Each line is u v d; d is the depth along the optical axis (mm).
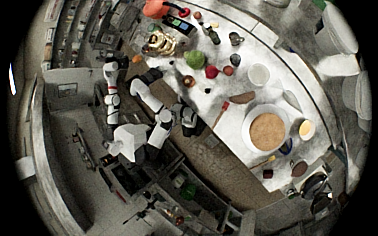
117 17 845
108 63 616
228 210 1603
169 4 527
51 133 913
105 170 997
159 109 652
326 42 82
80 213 580
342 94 99
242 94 643
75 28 1212
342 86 94
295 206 1100
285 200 1247
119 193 966
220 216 1894
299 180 526
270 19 182
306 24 121
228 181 1800
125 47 2382
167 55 791
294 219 1056
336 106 123
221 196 1944
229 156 1706
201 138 1881
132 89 593
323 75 140
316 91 385
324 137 375
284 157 571
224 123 750
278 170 601
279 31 183
